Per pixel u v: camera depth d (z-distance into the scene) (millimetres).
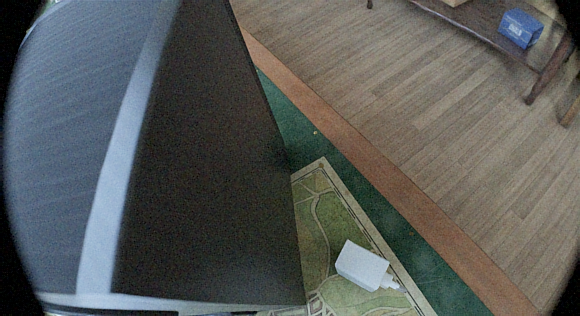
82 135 80
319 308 301
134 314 102
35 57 128
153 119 81
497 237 836
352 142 413
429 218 334
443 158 1022
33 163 78
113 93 88
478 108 1110
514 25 1003
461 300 277
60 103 93
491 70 1206
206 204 106
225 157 139
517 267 774
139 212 66
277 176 285
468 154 1011
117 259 56
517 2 1190
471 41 1329
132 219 63
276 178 277
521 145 985
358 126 1170
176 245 80
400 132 1117
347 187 374
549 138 974
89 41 116
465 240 311
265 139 259
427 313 278
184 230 86
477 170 971
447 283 290
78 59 109
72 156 75
